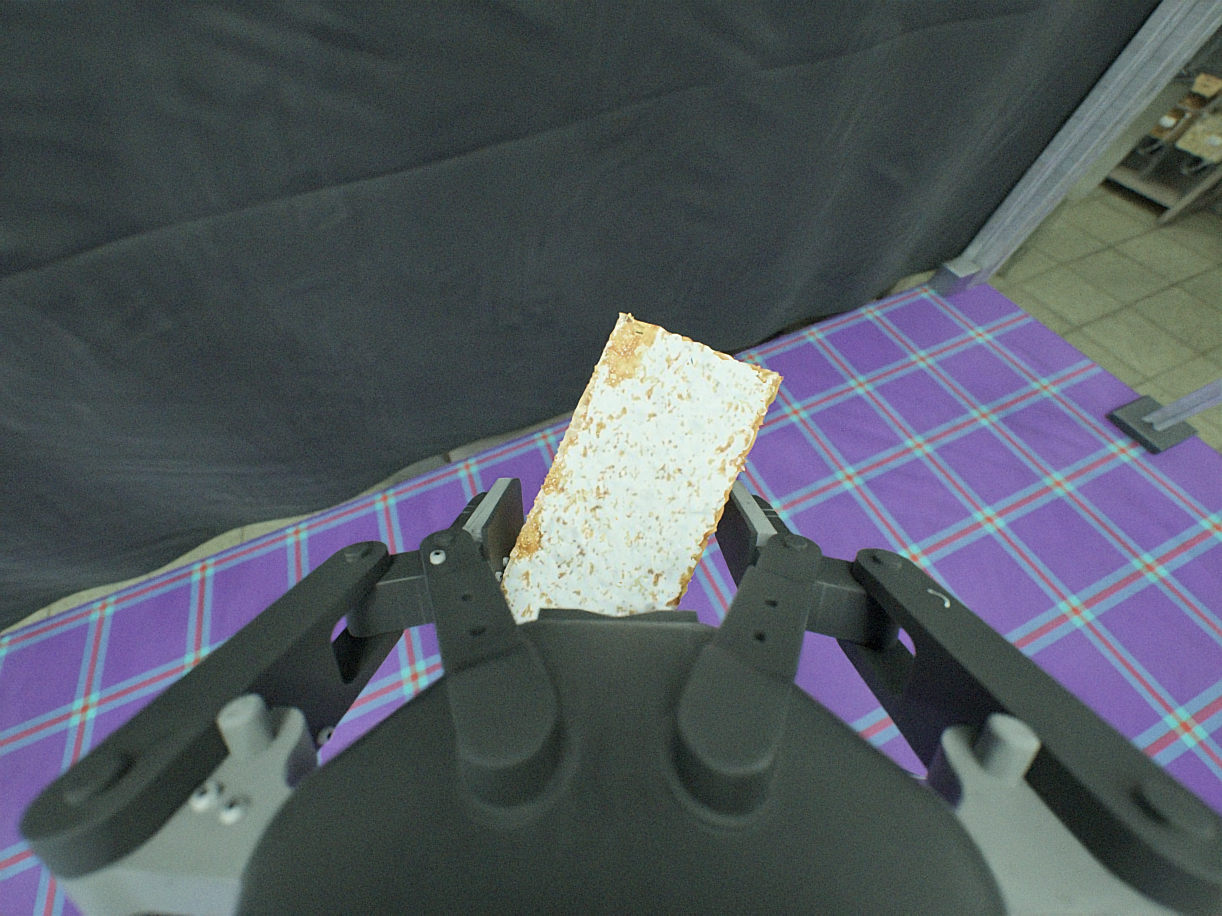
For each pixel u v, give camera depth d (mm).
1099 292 1760
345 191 247
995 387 513
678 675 63
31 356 245
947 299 591
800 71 299
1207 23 354
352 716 372
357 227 265
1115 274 1809
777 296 505
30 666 405
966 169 465
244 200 232
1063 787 50
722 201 372
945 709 67
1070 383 511
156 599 432
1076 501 437
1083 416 487
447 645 61
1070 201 1547
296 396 351
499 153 262
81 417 288
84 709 385
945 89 360
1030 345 543
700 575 418
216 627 416
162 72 184
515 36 221
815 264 498
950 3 308
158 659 403
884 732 347
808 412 508
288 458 391
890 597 80
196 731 54
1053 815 51
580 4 224
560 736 53
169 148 205
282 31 187
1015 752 53
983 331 559
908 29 311
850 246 491
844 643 96
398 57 208
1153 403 478
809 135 341
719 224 392
